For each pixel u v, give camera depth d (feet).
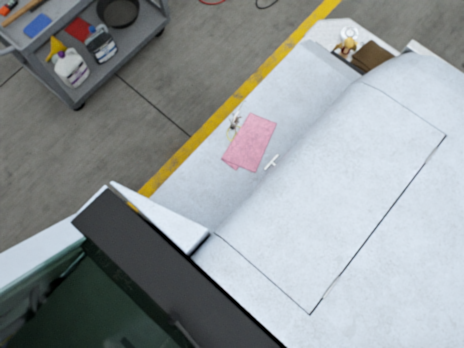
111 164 8.915
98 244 3.660
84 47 9.198
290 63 5.849
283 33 9.808
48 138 9.118
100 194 3.824
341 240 3.808
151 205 3.885
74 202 8.681
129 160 8.935
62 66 8.219
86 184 8.792
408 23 9.831
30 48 6.707
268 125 5.561
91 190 8.752
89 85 8.916
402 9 9.950
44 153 9.015
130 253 3.642
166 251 3.664
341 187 4.015
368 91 4.489
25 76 9.583
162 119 9.206
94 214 3.753
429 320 3.548
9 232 8.517
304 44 6.011
